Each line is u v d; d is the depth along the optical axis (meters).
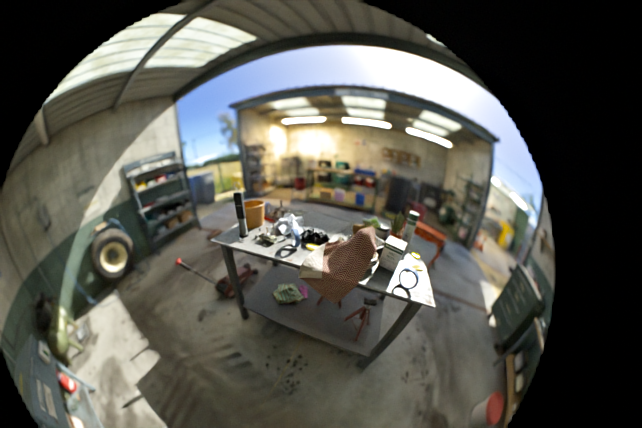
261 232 1.035
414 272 0.518
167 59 0.557
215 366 1.159
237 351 1.268
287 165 5.389
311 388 0.993
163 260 2.451
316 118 3.979
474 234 1.923
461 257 2.007
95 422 0.395
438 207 3.651
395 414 0.687
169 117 1.875
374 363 1.059
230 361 1.197
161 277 2.097
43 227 0.636
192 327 1.458
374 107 2.384
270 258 0.823
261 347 1.292
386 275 0.655
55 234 0.953
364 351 0.969
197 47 0.540
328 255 0.786
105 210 1.667
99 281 1.827
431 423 0.490
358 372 1.031
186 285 1.939
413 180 4.184
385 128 3.654
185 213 2.886
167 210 2.687
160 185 2.405
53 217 0.853
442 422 0.438
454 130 1.394
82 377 0.764
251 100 2.891
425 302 0.505
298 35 0.530
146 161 1.961
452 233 2.564
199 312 1.604
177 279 2.041
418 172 3.906
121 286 1.980
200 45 0.519
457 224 2.638
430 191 3.574
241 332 1.414
